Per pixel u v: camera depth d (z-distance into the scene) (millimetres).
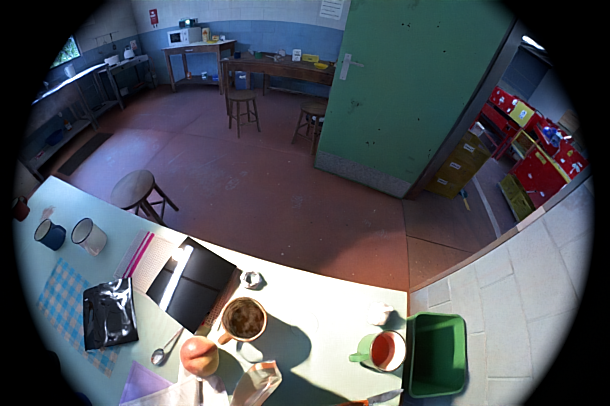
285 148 1973
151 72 2580
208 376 280
